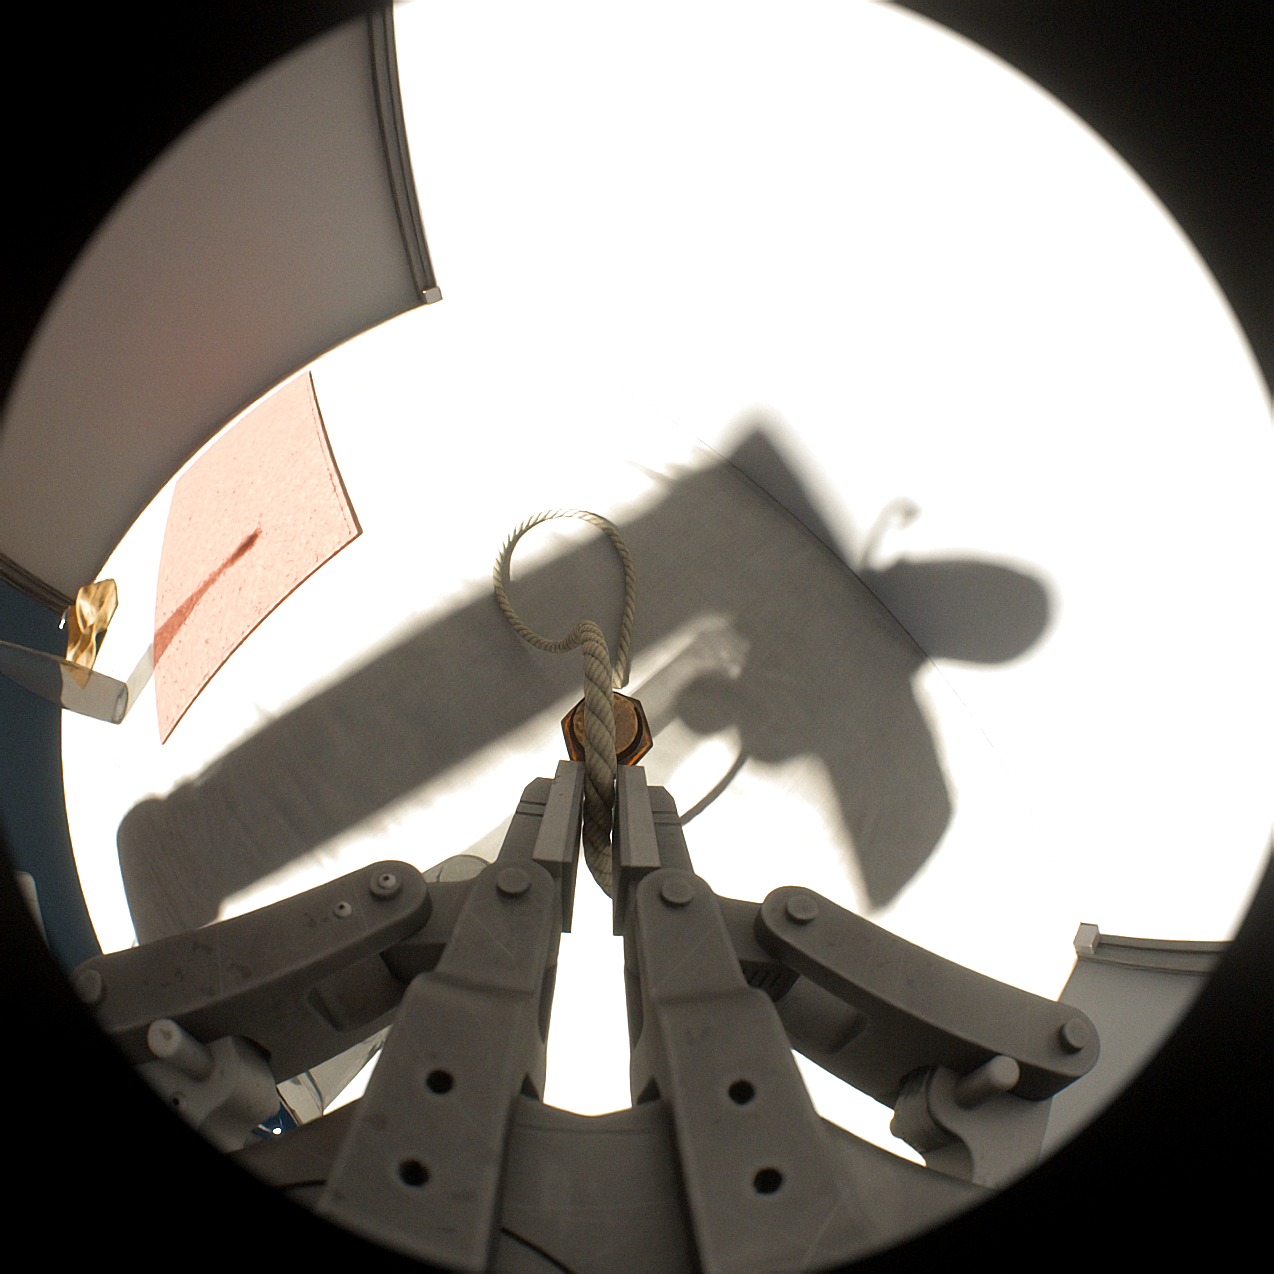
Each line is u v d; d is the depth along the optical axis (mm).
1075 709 146
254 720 191
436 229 339
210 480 284
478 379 370
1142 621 79
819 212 107
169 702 167
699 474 324
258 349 322
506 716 225
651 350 300
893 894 189
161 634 190
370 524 273
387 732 210
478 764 210
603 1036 140
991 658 210
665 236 186
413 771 202
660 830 64
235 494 274
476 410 342
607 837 78
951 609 226
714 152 102
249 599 226
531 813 65
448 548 269
